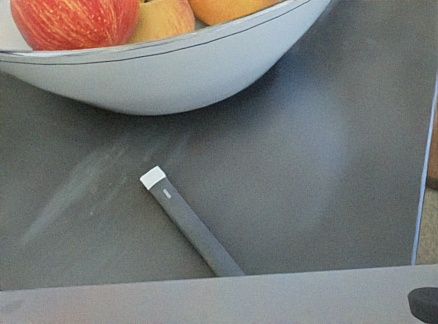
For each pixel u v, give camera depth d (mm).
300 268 181
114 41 207
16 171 242
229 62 178
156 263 190
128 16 207
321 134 236
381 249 183
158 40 141
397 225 190
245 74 208
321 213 199
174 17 248
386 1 329
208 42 150
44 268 195
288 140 235
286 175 218
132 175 230
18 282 192
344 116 244
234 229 198
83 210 217
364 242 186
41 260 198
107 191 224
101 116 269
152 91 186
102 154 244
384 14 316
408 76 262
